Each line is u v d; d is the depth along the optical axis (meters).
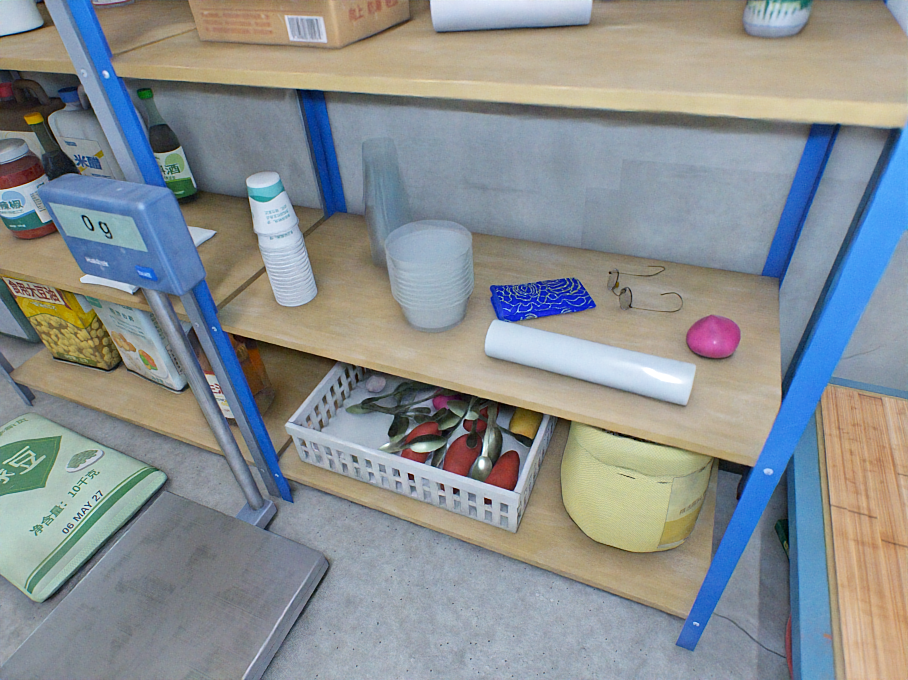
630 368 0.793
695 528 1.131
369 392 1.474
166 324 0.957
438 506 1.204
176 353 0.999
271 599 1.118
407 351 0.932
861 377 1.084
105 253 0.855
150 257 0.815
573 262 1.105
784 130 0.884
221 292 1.106
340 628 1.144
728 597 1.140
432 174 1.186
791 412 0.658
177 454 1.527
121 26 0.956
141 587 1.155
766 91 0.492
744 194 0.965
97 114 0.814
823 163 0.871
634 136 0.978
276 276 1.017
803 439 0.941
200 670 1.025
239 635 1.068
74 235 0.858
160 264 0.815
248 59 0.711
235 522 1.259
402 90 0.608
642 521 1.004
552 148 1.049
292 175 1.341
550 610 1.144
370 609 1.170
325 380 1.347
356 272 1.130
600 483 0.994
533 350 0.844
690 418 0.783
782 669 1.034
